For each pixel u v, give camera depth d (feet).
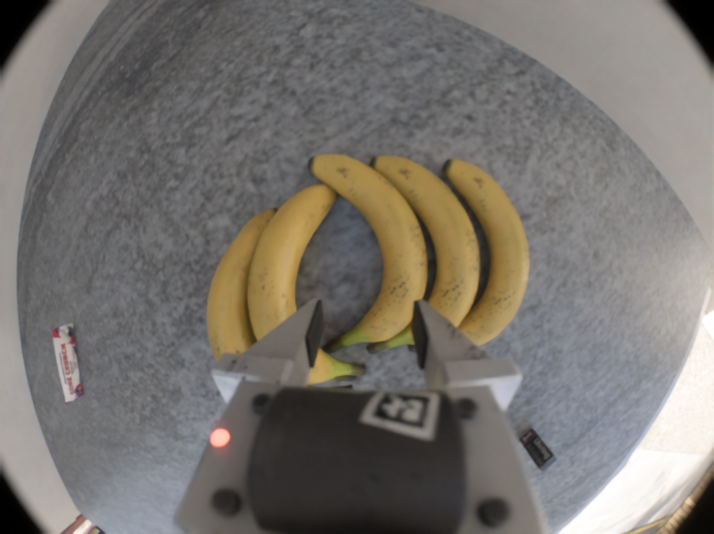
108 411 0.893
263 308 0.519
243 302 0.562
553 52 1.462
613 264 0.671
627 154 0.616
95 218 0.771
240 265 0.554
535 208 0.675
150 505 0.992
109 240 0.775
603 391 0.722
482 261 0.704
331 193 0.650
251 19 0.649
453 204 0.596
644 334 0.684
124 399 0.863
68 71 0.699
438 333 0.333
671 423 3.633
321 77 0.670
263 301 0.518
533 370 0.729
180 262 0.760
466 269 0.591
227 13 0.647
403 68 0.652
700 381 3.415
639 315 0.679
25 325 0.924
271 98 0.686
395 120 0.675
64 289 0.831
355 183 0.597
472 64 0.634
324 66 0.665
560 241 0.680
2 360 0.871
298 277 0.740
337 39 0.650
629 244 0.656
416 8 0.616
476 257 0.597
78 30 0.696
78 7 0.549
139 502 1.007
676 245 0.629
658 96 0.997
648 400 0.712
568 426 0.746
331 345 0.724
